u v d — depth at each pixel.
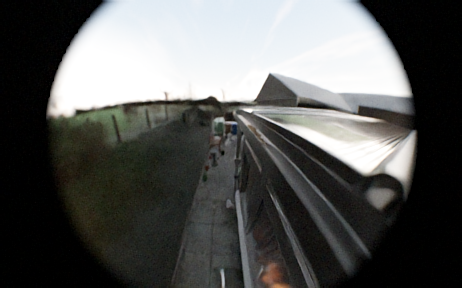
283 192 0.147
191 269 0.722
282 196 0.148
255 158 0.887
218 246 1.142
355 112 2.413
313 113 0.662
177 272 0.632
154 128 4.756
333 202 0.115
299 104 2.612
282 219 0.344
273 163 0.197
